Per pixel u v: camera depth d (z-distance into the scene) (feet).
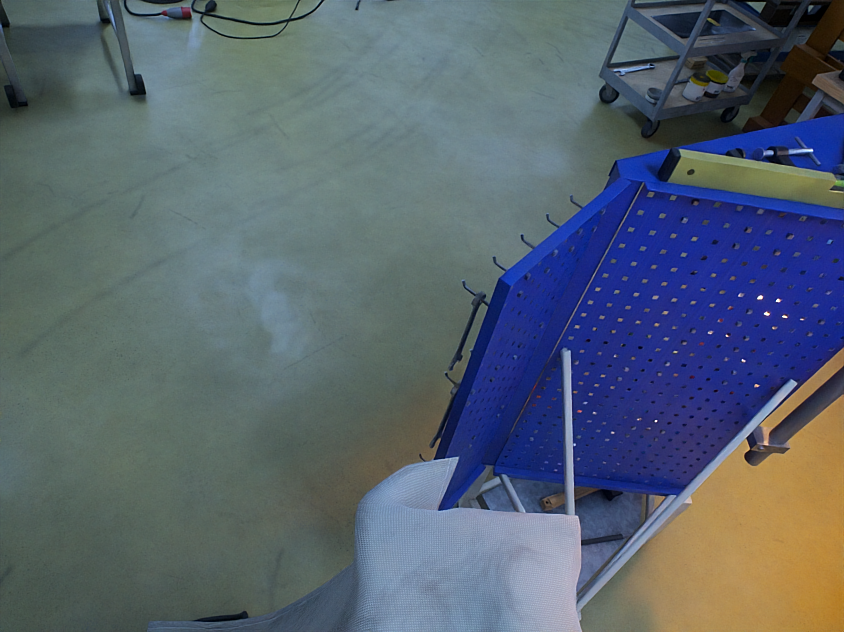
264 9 13.120
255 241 8.600
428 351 7.819
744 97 12.595
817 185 3.261
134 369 6.964
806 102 12.163
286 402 6.996
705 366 4.399
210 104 10.552
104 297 7.547
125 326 7.321
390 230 9.231
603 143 11.867
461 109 11.842
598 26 15.466
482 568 2.016
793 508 7.192
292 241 8.724
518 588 1.970
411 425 7.063
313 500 6.304
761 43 11.530
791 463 7.613
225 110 10.512
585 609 6.045
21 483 5.948
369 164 10.219
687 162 3.169
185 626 3.695
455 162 10.671
